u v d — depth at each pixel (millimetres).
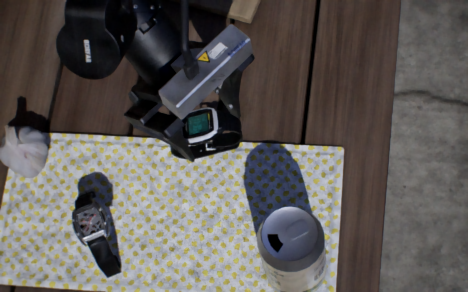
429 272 1821
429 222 1857
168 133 883
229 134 1025
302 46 1147
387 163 1082
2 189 1118
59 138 1129
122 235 1076
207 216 1074
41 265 1072
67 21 811
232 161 1096
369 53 1134
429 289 1809
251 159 1094
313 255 918
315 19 1174
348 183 1076
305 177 1080
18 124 1148
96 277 1061
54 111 1149
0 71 1178
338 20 1155
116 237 1076
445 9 2026
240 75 949
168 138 886
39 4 1208
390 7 1154
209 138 985
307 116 1114
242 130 1114
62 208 1095
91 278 1061
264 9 1171
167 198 1087
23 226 1092
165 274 1054
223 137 1022
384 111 1104
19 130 1091
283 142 1103
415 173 1897
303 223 923
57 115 1147
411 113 1946
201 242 1063
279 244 1041
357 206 1065
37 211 1097
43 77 1168
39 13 1203
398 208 1874
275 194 1075
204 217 1074
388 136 1093
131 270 1060
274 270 935
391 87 1114
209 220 1072
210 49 843
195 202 1082
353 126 1101
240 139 1010
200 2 1169
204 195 1084
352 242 1050
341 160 1083
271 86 1131
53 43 1185
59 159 1119
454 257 1826
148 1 883
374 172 1078
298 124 1109
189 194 1086
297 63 1139
